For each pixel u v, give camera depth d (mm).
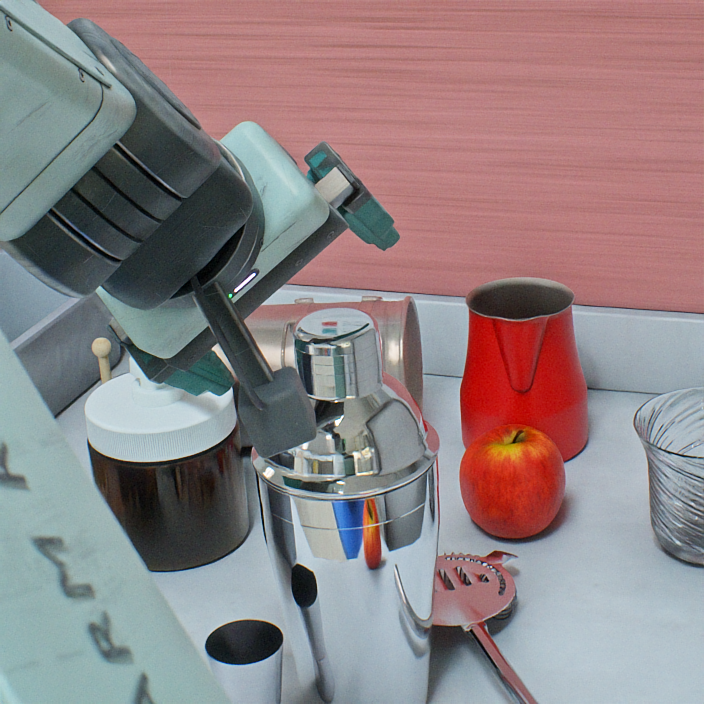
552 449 921
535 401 990
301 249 644
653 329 1079
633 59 1031
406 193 1120
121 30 1154
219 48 1132
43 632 151
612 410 1077
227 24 1123
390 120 1105
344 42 1097
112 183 502
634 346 1088
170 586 901
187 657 182
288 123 1133
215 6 1122
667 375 1087
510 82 1066
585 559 900
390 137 1110
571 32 1040
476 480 909
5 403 185
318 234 644
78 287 517
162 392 910
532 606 858
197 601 884
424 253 1131
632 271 1082
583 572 887
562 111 1060
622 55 1033
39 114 422
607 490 974
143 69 516
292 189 617
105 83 456
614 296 1092
